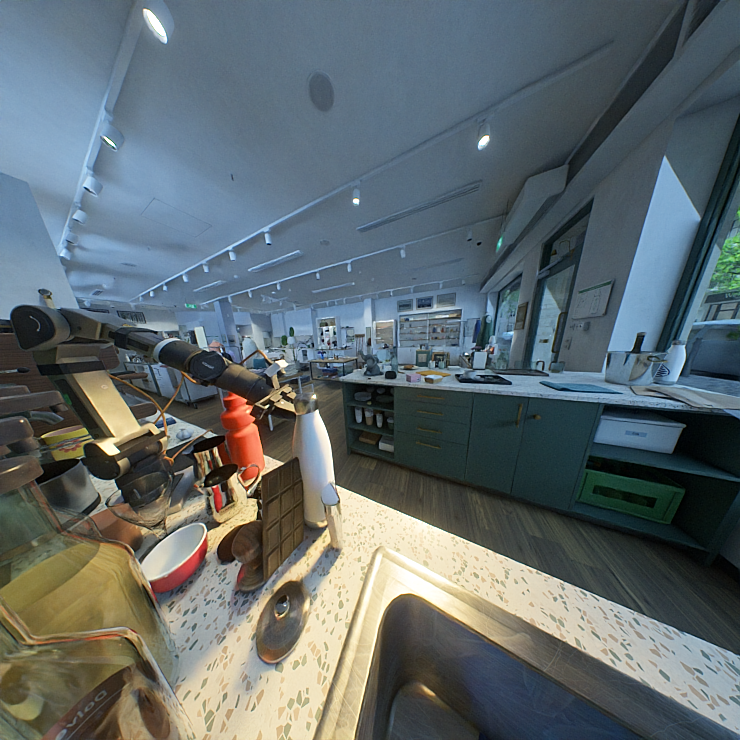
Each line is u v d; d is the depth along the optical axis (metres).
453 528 1.108
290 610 0.227
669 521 0.961
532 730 0.194
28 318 0.265
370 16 0.975
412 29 1.023
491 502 1.267
